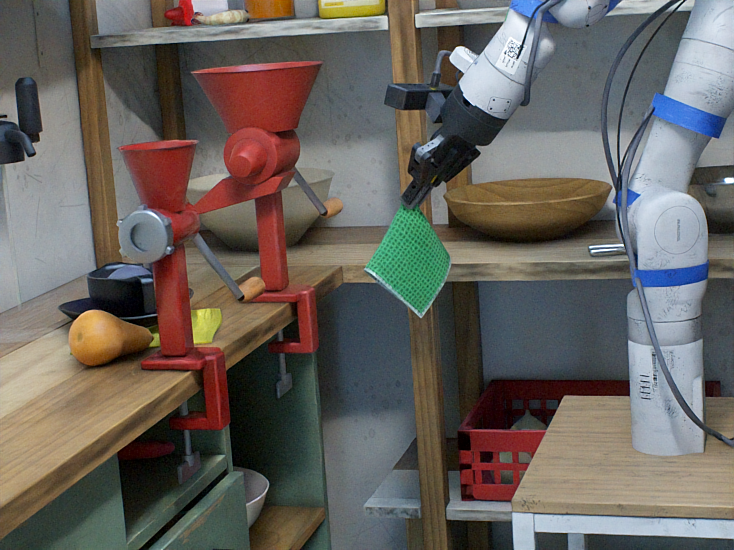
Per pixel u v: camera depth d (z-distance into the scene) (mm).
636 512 1667
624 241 1784
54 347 1870
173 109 2663
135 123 2576
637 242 1772
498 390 2595
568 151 2531
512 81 1697
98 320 1729
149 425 1588
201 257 2447
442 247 1848
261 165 1969
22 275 2184
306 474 2349
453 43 2501
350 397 2733
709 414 1974
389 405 2715
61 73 2313
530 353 2622
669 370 1797
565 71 2504
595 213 2362
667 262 1770
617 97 2490
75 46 2341
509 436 2313
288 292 2050
